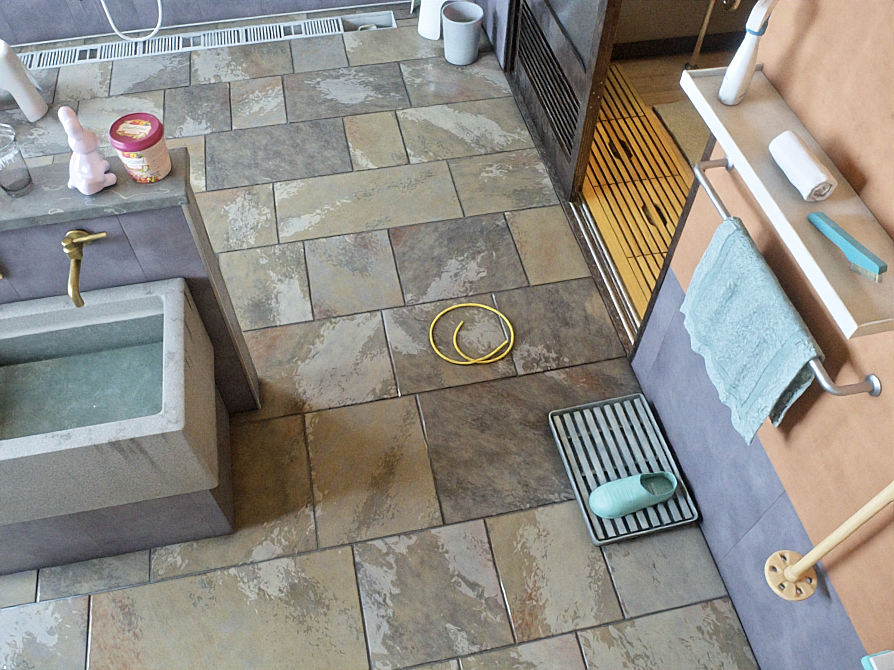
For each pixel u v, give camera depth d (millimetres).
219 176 2987
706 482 2053
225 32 3608
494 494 2186
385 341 2509
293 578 2030
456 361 2458
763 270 1451
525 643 1940
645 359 2344
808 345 1344
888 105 1172
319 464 2236
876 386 1302
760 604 1855
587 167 3045
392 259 2731
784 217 1218
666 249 2779
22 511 1688
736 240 1513
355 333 2529
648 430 2275
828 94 1308
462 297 2632
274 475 2214
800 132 1376
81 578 2019
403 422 2327
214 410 1902
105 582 2014
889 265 1180
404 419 2334
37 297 1759
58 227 1606
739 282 1522
